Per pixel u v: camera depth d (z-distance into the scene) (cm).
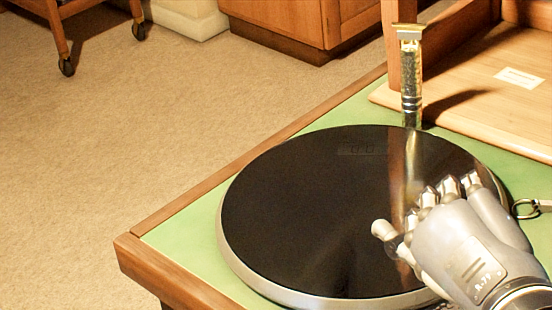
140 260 97.9
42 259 207.9
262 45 285.3
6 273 205.1
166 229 101.9
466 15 124.3
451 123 111.3
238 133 243.5
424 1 294.9
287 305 87.8
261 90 261.5
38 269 205.0
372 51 273.7
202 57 283.1
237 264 92.1
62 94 273.2
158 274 96.0
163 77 275.0
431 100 114.9
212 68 276.2
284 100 255.3
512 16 129.3
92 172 235.8
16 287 200.7
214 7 291.3
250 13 278.2
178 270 95.5
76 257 207.1
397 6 110.0
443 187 67.7
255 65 274.7
